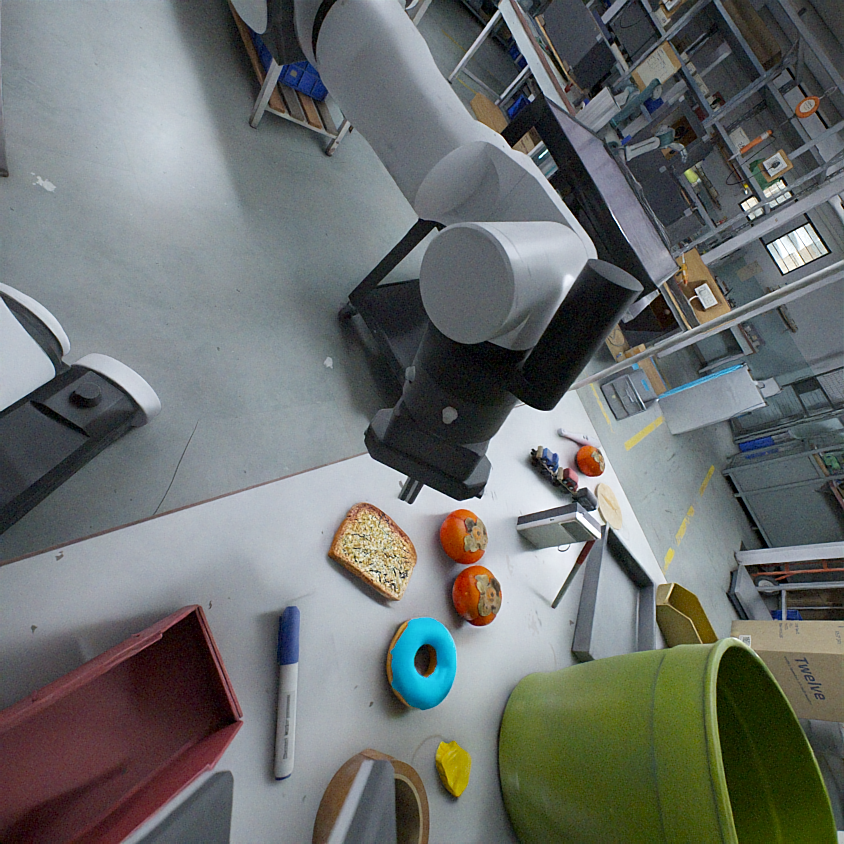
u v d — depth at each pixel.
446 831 0.443
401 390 1.772
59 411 0.795
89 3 1.488
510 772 0.492
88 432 0.821
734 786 0.502
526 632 0.641
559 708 0.478
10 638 0.296
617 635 0.797
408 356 1.591
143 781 0.308
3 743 0.274
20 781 0.272
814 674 2.708
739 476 4.872
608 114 2.393
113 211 1.238
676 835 0.333
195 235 1.393
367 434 0.369
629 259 0.981
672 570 2.902
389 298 1.655
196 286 1.321
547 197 0.266
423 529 0.586
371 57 0.248
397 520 0.562
